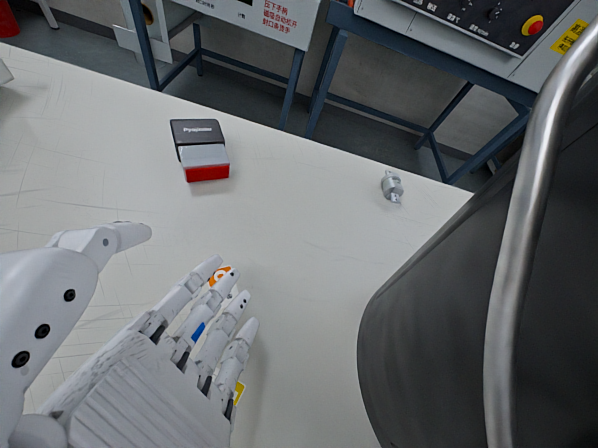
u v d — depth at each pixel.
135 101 0.327
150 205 0.248
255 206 0.286
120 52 1.664
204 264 0.174
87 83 0.320
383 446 0.183
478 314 0.094
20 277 0.056
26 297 0.055
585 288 0.062
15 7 1.617
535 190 0.054
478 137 2.012
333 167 0.368
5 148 0.238
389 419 0.160
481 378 0.089
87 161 0.256
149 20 1.118
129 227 0.100
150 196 0.254
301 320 0.227
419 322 0.133
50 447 0.057
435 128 1.880
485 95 1.735
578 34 0.876
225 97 1.714
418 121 1.961
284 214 0.291
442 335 0.112
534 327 0.072
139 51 1.141
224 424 0.113
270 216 0.284
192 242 0.239
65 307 0.064
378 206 0.347
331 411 0.193
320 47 1.615
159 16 1.015
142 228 0.109
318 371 0.207
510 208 0.058
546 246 0.074
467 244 0.113
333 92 1.852
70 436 0.061
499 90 1.128
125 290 0.200
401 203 0.366
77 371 0.084
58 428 0.060
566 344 0.064
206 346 0.143
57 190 0.230
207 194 0.276
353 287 0.262
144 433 0.077
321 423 0.187
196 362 0.133
